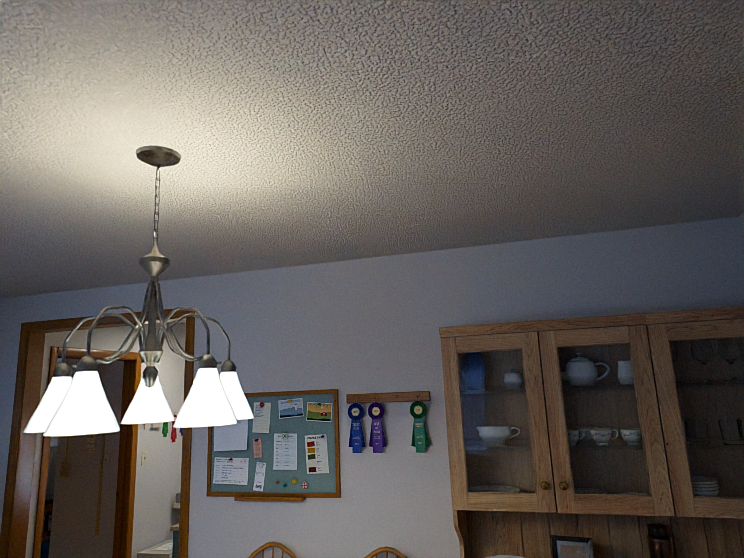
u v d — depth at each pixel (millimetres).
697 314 2229
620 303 2646
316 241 2680
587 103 1460
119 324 3510
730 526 2338
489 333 2463
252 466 3026
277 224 2385
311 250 2847
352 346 2995
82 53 1167
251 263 3076
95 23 1077
